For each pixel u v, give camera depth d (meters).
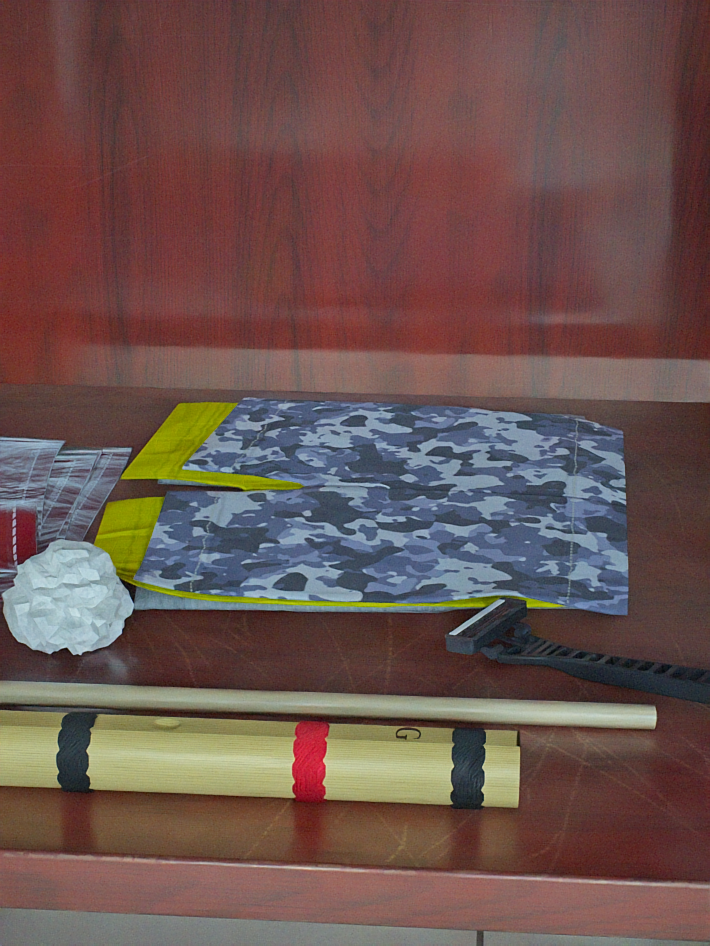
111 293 0.980
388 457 0.810
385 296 0.969
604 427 0.859
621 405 0.901
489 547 0.717
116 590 0.650
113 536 0.733
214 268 0.971
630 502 0.781
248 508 0.753
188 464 0.802
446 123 0.934
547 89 0.924
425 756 0.543
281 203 0.956
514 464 0.802
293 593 0.676
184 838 0.535
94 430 0.865
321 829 0.540
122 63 0.937
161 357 0.991
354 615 0.677
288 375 0.988
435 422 0.854
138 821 0.544
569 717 0.594
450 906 0.523
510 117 0.931
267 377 0.990
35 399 0.908
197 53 0.932
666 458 0.832
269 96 0.937
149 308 0.981
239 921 1.100
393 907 0.525
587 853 0.528
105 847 0.531
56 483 0.785
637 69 0.917
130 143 0.951
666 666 0.618
